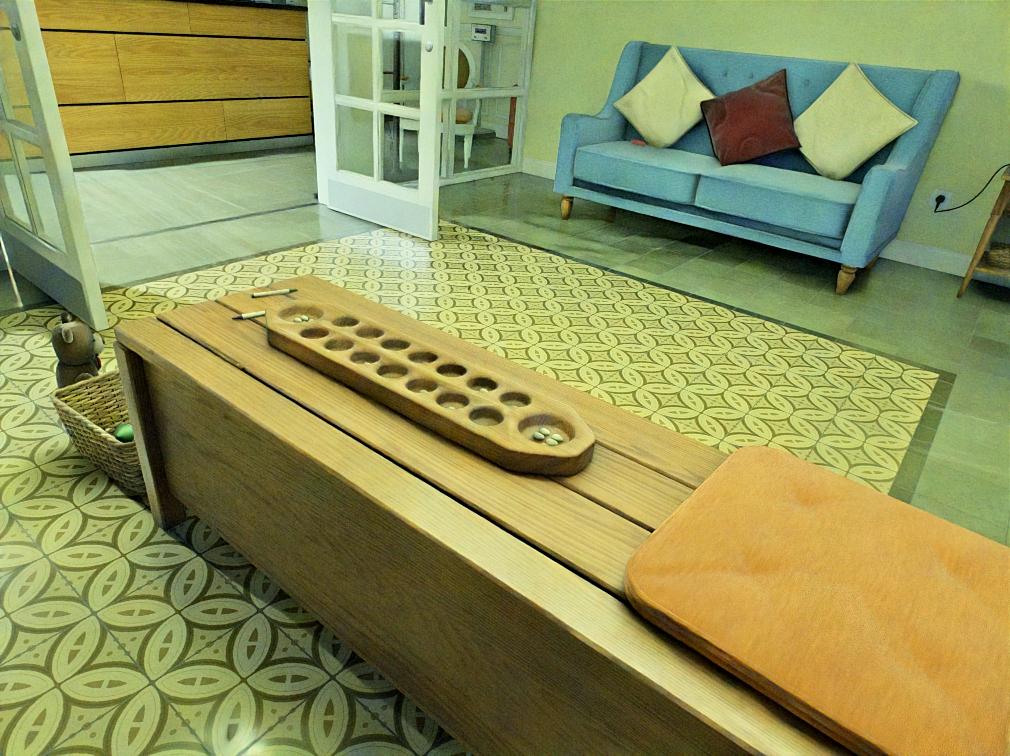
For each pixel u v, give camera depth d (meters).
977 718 0.541
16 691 1.011
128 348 1.136
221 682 1.050
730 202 3.035
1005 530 1.544
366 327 1.134
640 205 3.339
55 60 3.643
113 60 3.863
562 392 1.052
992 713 0.547
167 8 3.989
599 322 2.454
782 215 2.913
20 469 1.468
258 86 4.616
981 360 2.413
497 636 0.756
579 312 2.525
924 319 2.744
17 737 0.949
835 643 0.598
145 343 1.091
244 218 3.270
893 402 2.069
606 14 4.038
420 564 0.808
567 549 0.738
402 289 2.595
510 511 0.787
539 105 4.544
